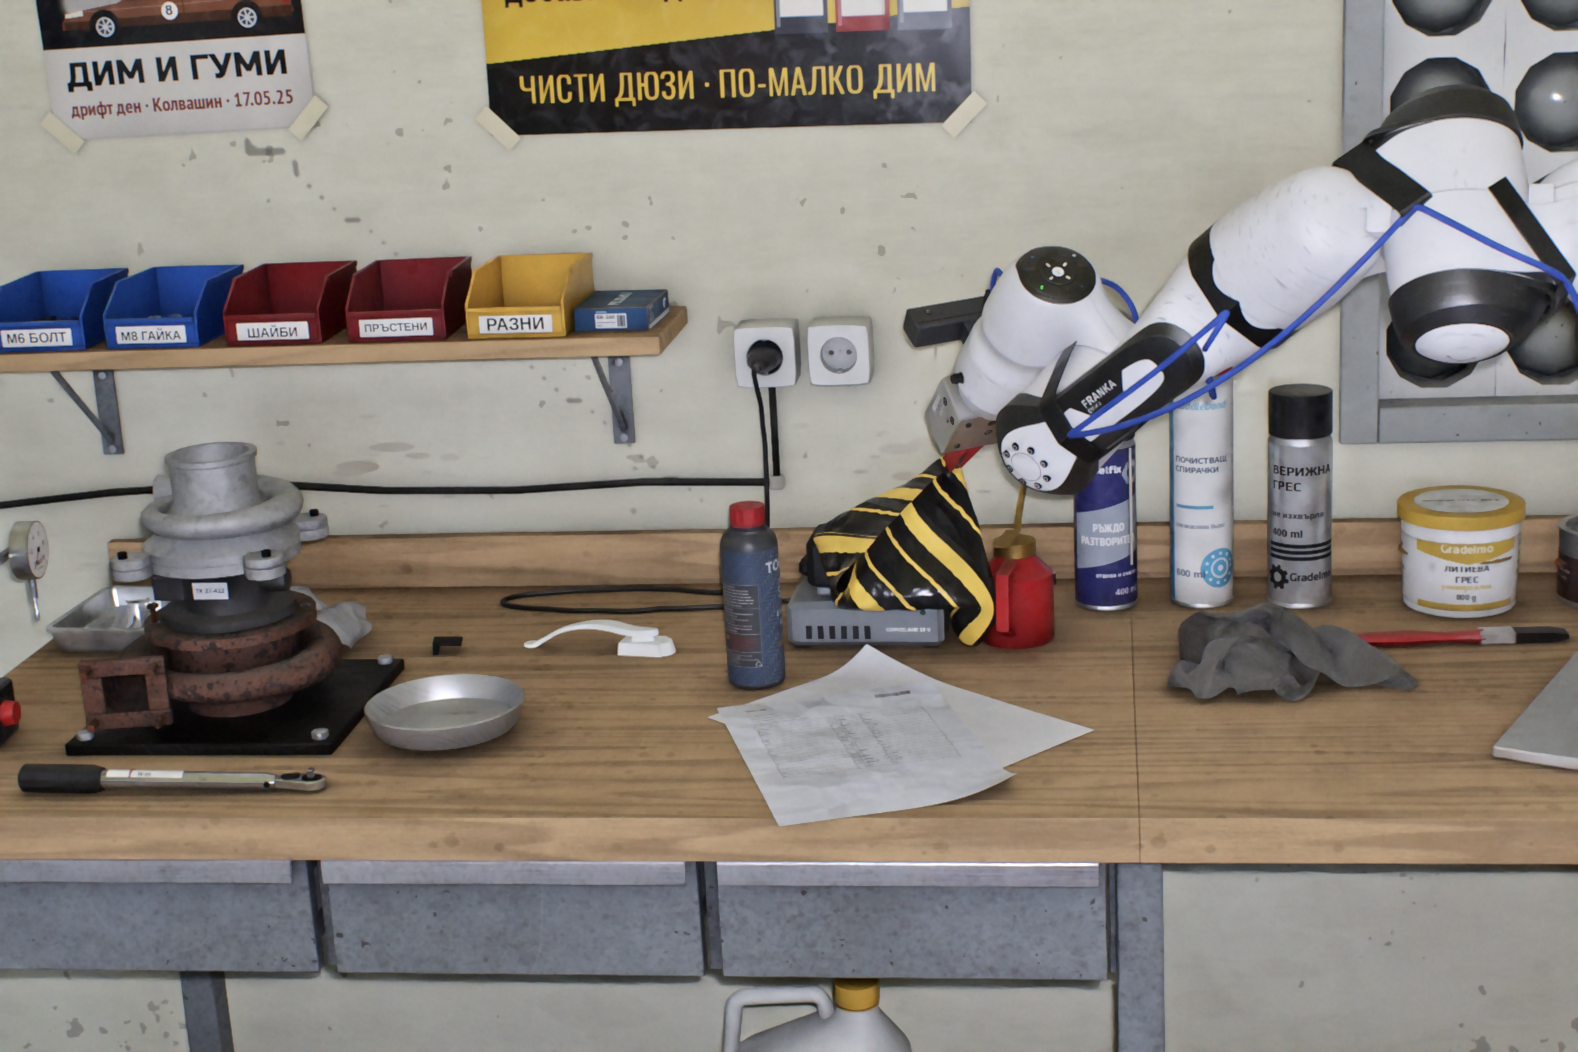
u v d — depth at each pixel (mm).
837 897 2030
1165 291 1907
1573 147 2463
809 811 1981
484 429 2646
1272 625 2222
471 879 2044
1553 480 2508
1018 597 2340
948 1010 2771
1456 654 2272
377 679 2336
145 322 2491
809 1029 2507
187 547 2195
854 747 2116
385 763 2145
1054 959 2020
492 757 2145
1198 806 1949
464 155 2562
